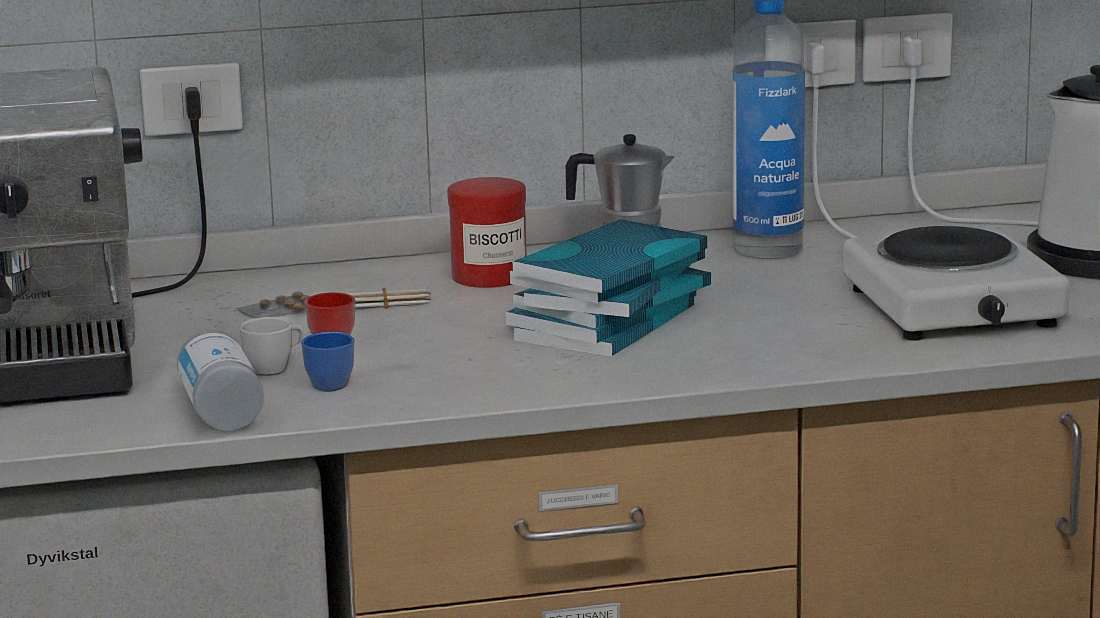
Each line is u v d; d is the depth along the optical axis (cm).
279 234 318.6
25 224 269.3
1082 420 285.9
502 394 273.9
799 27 325.3
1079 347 283.7
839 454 280.9
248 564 271.2
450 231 311.2
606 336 285.8
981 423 283.4
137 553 268.2
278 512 270.1
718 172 330.0
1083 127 304.6
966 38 331.5
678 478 277.7
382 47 315.7
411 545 273.5
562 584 278.7
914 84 328.5
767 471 279.7
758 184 314.7
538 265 287.2
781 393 274.9
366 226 320.6
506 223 307.6
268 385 278.5
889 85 331.2
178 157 314.6
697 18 323.0
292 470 269.6
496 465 272.8
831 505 282.6
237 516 269.2
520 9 317.9
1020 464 286.0
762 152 313.3
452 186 310.6
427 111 319.4
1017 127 336.8
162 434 265.1
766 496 280.6
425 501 272.3
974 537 287.6
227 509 268.8
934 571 287.9
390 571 274.0
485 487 273.3
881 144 333.5
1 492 265.4
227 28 311.0
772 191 314.7
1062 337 287.1
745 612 284.5
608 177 310.8
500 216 307.0
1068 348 283.5
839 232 328.1
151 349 291.0
